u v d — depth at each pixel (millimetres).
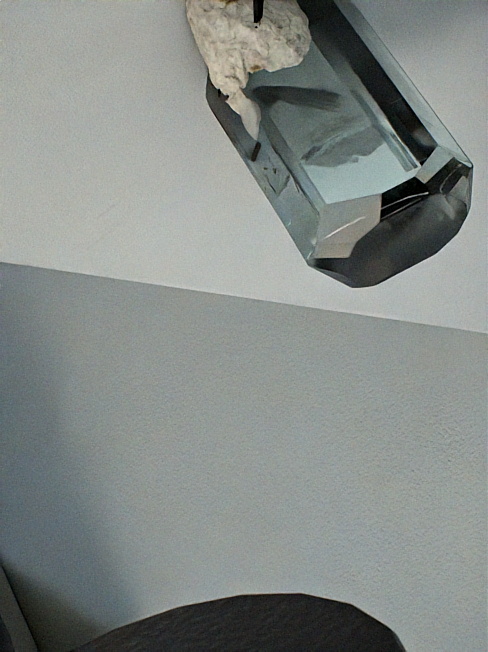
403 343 484
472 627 457
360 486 491
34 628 597
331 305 312
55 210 253
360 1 247
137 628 51
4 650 73
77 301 596
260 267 291
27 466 608
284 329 520
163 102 245
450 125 283
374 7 250
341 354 501
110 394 578
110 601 568
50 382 603
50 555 594
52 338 604
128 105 242
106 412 578
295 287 301
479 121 286
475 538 459
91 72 233
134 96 241
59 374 599
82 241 262
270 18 224
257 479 522
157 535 554
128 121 245
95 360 585
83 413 588
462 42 267
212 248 280
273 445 519
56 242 259
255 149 225
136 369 569
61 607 587
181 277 282
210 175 264
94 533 577
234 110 227
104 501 575
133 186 257
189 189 264
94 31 227
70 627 582
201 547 538
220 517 533
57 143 241
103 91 237
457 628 461
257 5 224
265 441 521
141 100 242
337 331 503
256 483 522
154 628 51
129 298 575
